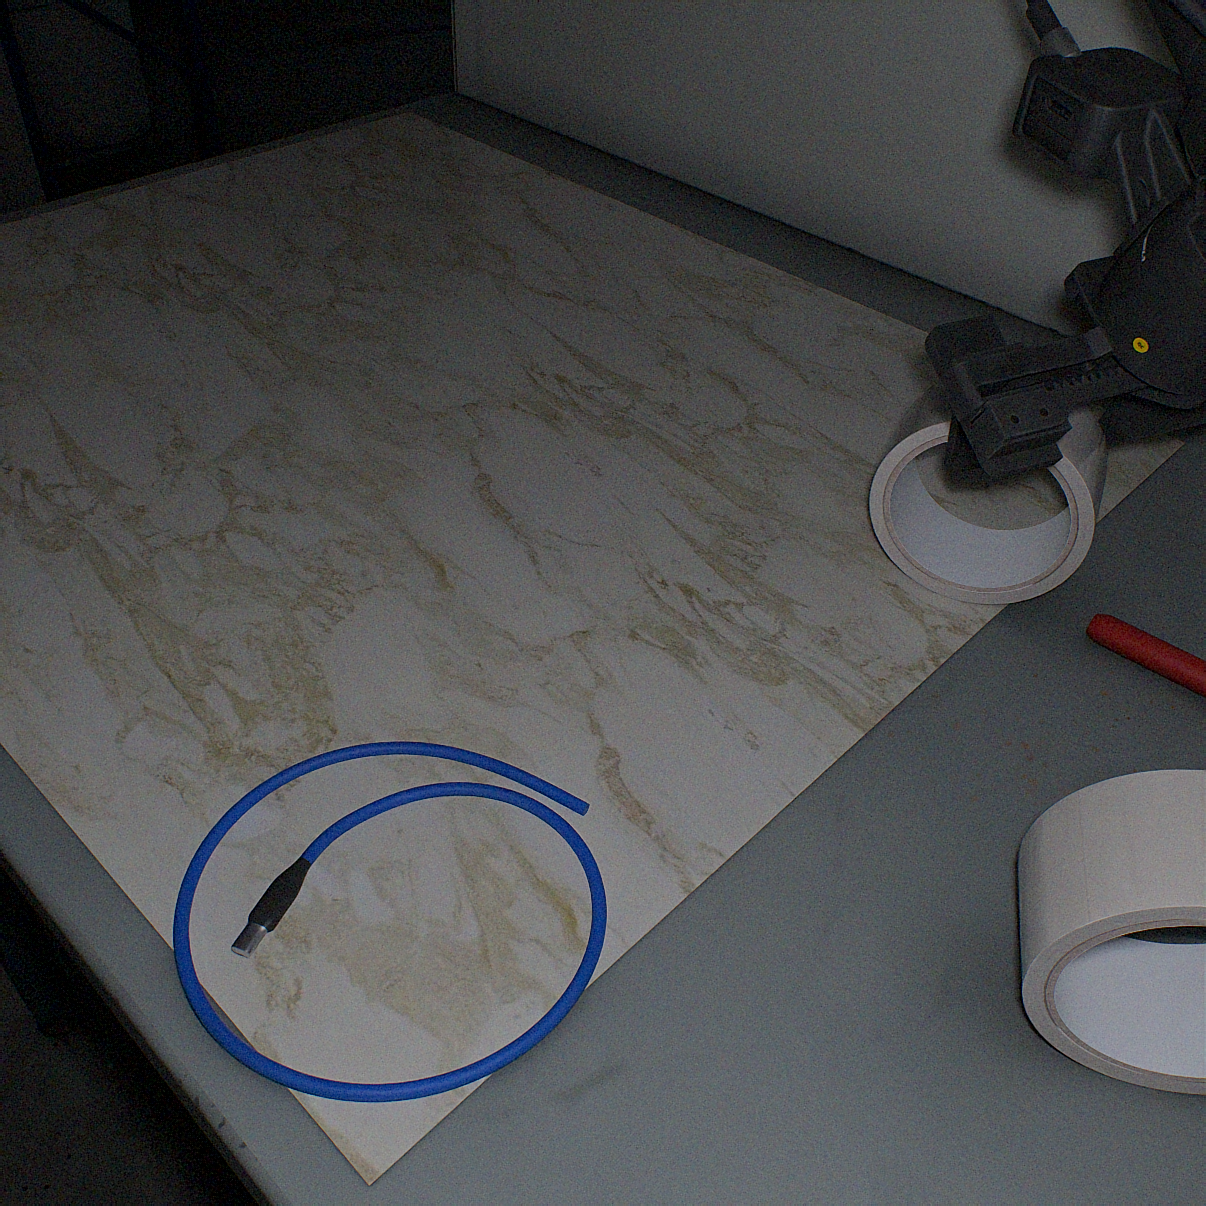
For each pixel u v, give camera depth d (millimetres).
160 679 473
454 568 532
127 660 480
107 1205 1069
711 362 683
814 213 813
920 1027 372
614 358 682
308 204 829
